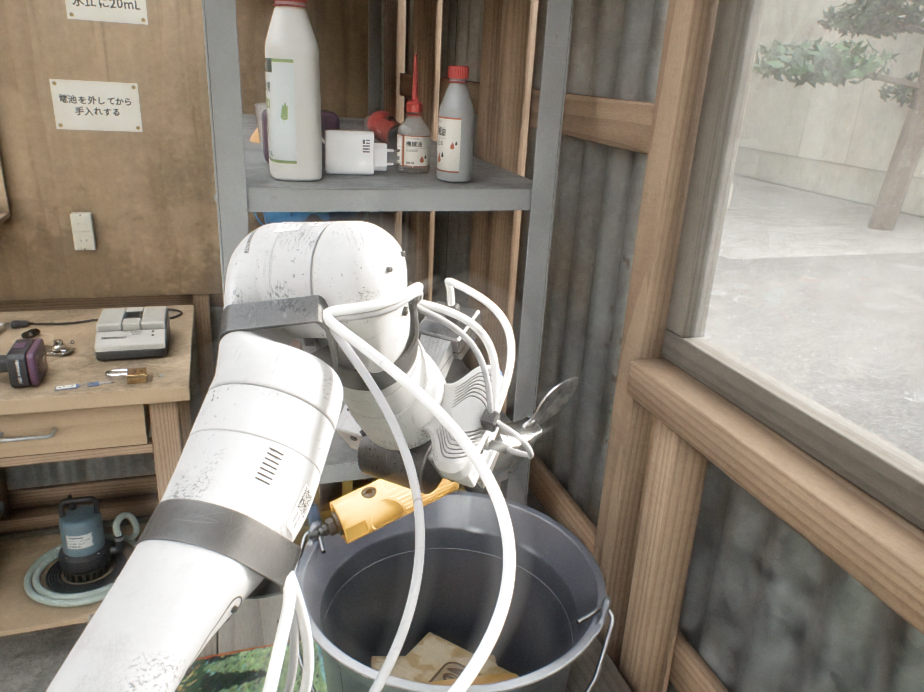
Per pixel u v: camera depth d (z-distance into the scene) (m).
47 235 2.018
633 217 1.019
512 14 1.205
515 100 1.255
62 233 2.027
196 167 2.066
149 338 1.790
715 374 0.799
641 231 0.869
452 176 1.045
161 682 0.296
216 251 2.160
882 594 0.563
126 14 1.895
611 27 1.059
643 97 0.978
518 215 1.330
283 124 0.957
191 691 0.900
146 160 2.024
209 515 0.339
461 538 0.908
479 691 0.625
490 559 0.906
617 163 1.058
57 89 1.908
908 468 0.592
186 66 1.974
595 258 1.131
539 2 1.269
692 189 0.818
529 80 1.250
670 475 0.844
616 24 1.053
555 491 1.270
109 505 2.364
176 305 2.174
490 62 1.314
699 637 0.958
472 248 1.461
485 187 1.022
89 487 2.359
